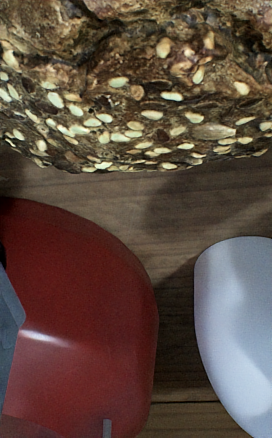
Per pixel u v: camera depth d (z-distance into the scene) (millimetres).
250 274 217
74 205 222
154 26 124
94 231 222
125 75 127
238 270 219
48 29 126
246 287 214
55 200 221
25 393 192
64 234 212
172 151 151
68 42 128
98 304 206
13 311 86
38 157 166
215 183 210
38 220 212
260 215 220
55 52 131
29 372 191
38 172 211
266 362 205
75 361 195
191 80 126
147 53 123
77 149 152
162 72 125
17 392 191
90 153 152
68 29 125
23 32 129
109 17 121
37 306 193
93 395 201
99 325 203
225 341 210
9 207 214
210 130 142
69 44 129
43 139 156
